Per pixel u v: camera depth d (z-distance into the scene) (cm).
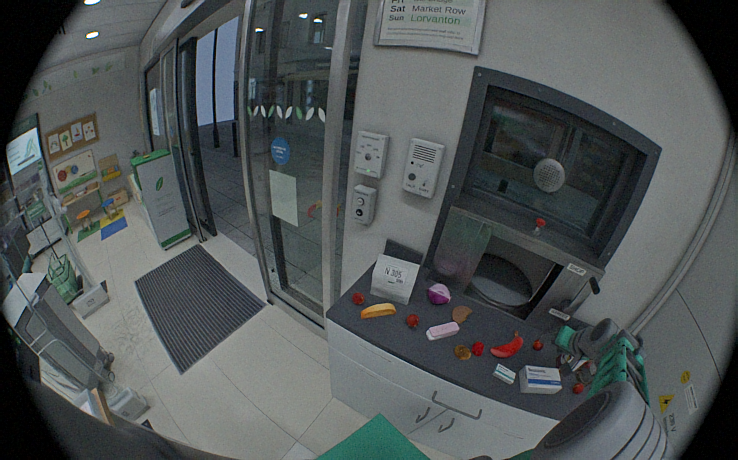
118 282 141.2
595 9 21.0
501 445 58.4
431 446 87.9
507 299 74.5
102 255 159.3
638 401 5.6
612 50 25.2
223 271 189.3
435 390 58.2
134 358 95.7
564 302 56.5
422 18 47.8
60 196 142.8
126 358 92.3
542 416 42.1
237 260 205.3
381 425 44.6
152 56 149.3
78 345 50.8
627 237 44.0
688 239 27.6
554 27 31.9
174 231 198.3
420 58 55.8
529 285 82.2
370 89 68.2
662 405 18.1
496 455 64.6
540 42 36.6
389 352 59.5
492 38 42.9
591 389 15.2
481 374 52.9
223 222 256.0
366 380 76.8
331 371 90.1
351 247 106.1
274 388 116.0
